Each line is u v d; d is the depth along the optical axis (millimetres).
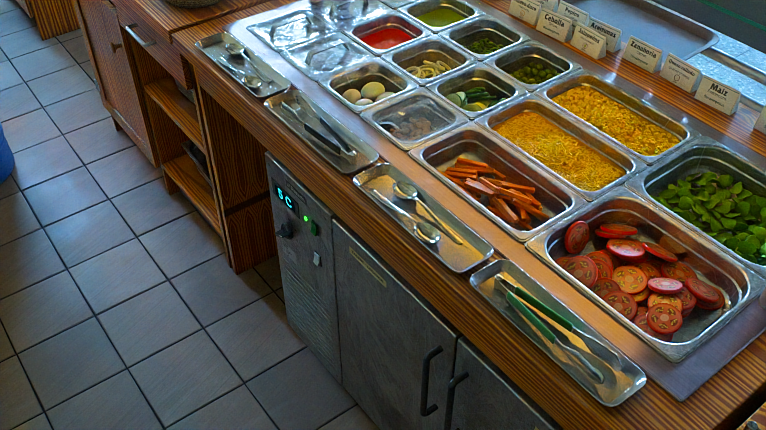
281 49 1792
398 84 1709
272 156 1767
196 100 2060
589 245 1380
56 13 3620
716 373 1109
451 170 1514
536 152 1521
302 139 1541
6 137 3068
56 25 3653
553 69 1769
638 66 1747
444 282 1257
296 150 1533
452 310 1363
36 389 2157
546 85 1667
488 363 1335
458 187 1408
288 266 1983
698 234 1314
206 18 1933
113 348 2268
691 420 1050
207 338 2296
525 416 1289
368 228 1507
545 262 1267
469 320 1328
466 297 1224
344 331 1844
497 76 1696
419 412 1671
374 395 1862
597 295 1264
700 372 1103
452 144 1545
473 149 1566
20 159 2956
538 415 1257
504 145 1502
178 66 1997
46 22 3614
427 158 1515
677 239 1336
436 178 1437
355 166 1470
